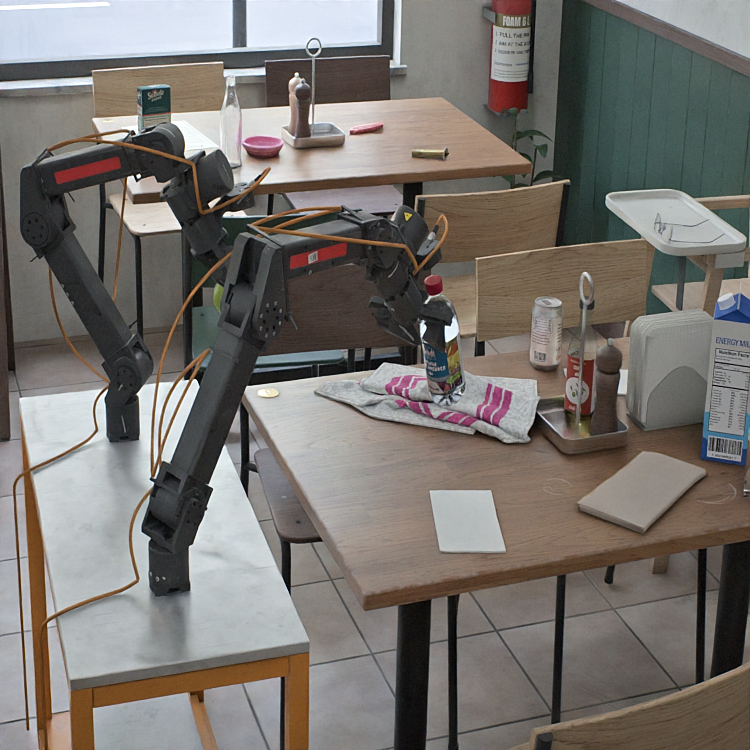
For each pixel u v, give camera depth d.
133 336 2.624
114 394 2.608
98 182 2.512
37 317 5.250
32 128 5.051
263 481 3.317
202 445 2.191
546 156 5.738
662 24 4.851
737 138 4.505
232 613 2.174
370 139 4.563
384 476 2.645
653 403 2.824
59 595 2.203
